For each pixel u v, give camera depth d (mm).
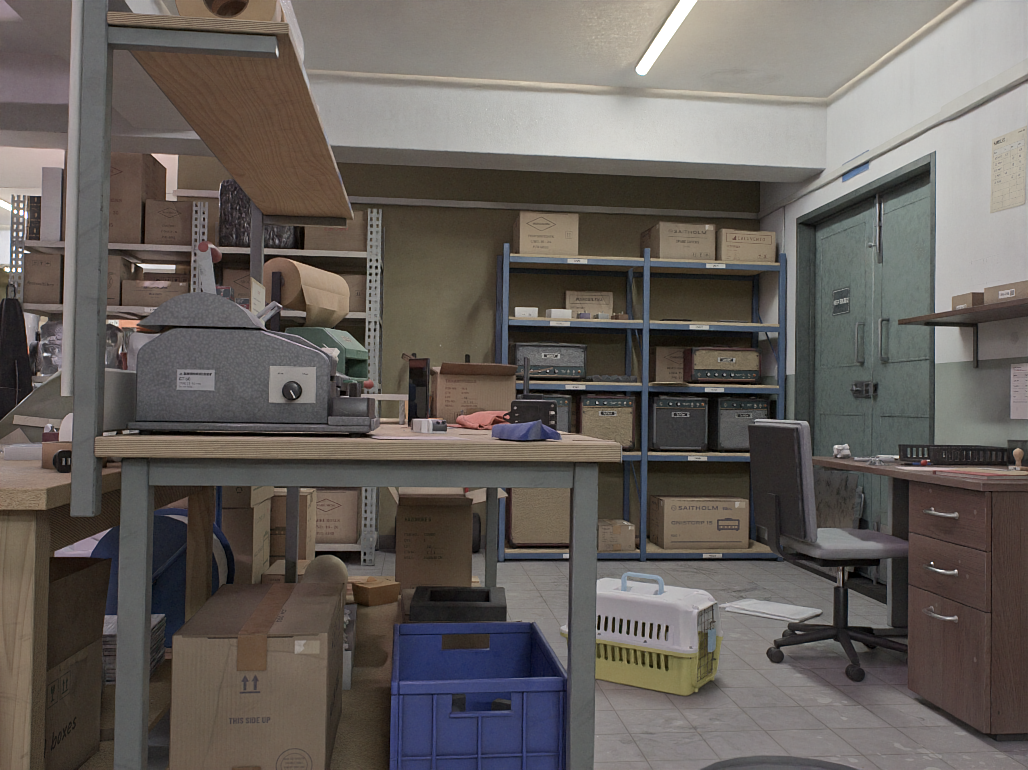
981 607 2594
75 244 1371
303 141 1978
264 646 1550
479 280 5920
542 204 5950
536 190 5974
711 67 4717
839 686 3087
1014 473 2720
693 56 4573
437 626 1887
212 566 2890
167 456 1367
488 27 4262
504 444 1422
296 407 1503
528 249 5486
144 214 5197
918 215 4369
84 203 1364
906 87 4308
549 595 4481
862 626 3558
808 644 3631
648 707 2839
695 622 2959
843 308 5115
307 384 1505
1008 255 3538
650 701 2897
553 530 5486
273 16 1515
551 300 5970
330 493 5240
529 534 5472
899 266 4533
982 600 2590
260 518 3516
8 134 4741
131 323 10467
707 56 4570
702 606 3040
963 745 2561
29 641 1414
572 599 1461
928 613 2778
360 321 5785
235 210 5186
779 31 4253
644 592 3170
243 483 1411
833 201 5039
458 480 1447
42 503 1382
